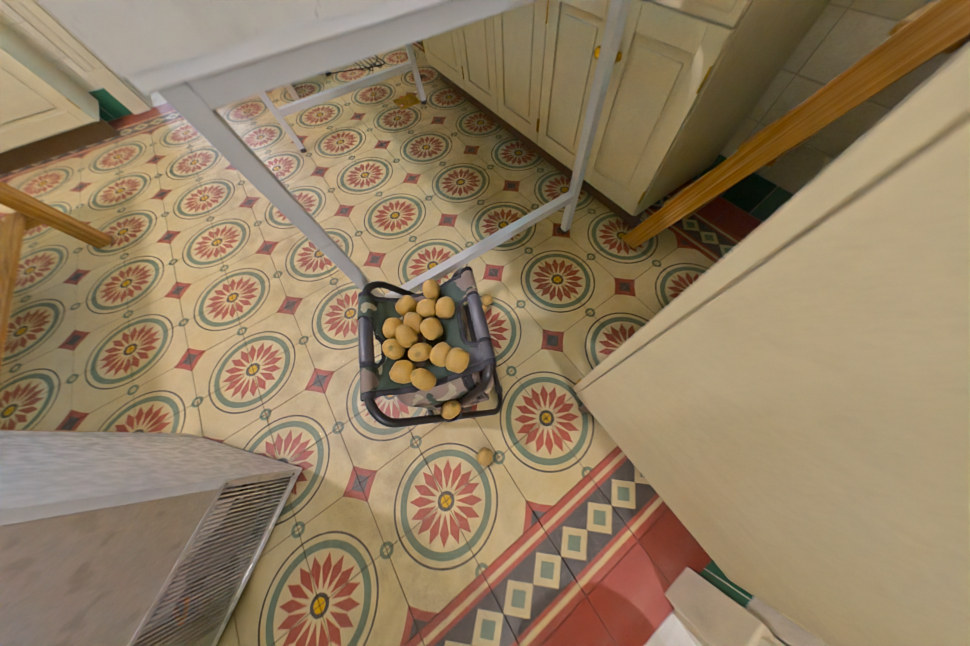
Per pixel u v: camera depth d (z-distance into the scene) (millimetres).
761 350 237
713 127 915
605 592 673
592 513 746
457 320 573
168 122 1767
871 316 165
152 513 481
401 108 1723
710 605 566
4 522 338
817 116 559
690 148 928
